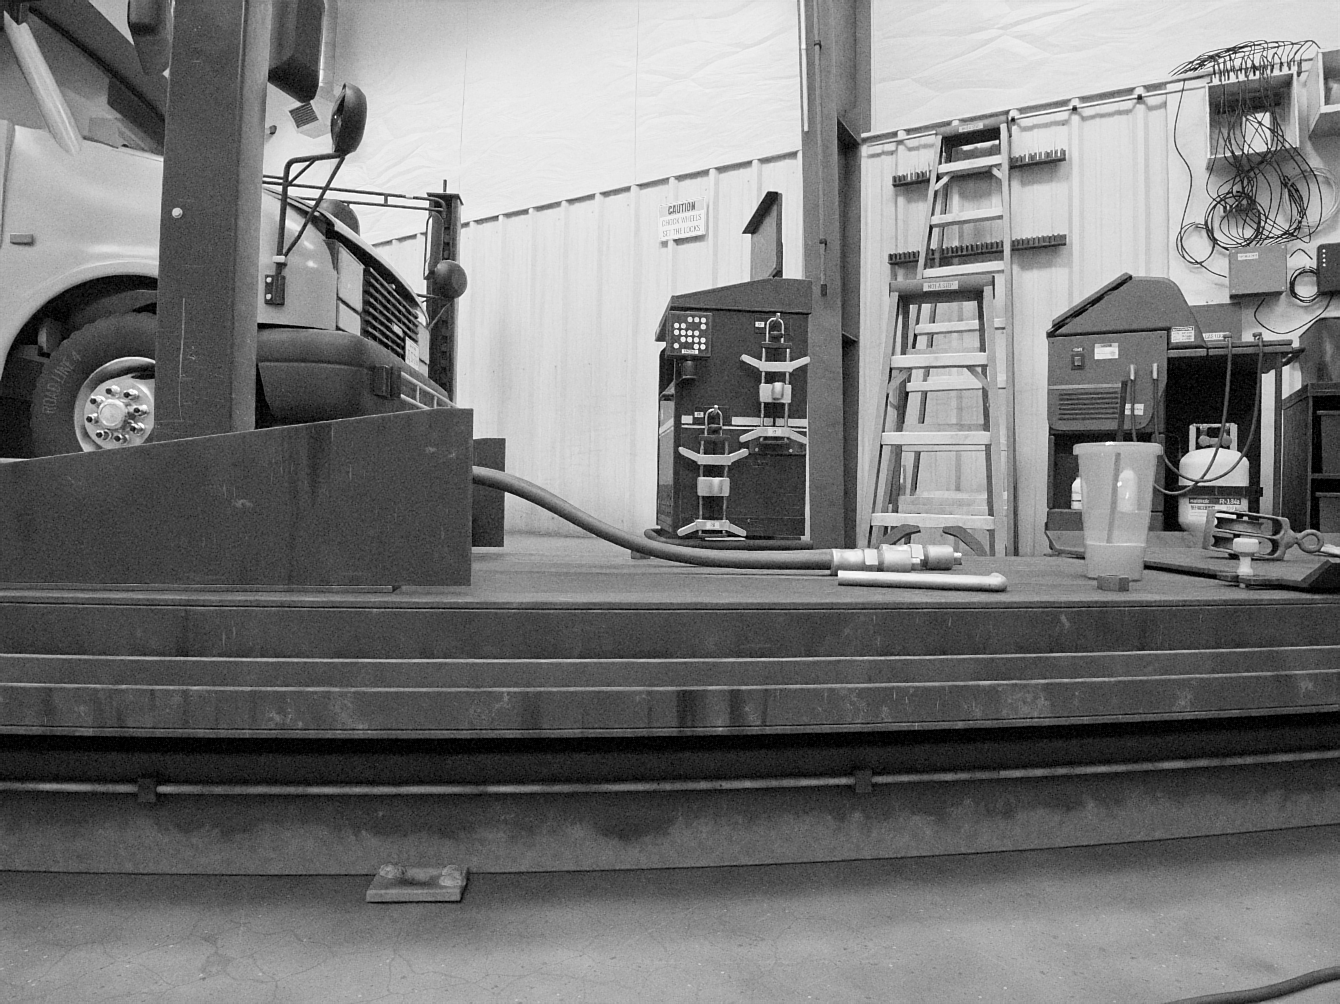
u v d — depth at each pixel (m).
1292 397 3.077
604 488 5.493
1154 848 0.774
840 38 4.480
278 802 0.691
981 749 0.765
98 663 0.625
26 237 2.637
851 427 4.551
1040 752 0.772
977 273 3.855
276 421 3.225
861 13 4.697
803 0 4.128
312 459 0.701
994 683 0.669
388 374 3.033
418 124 6.736
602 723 0.631
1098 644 0.746
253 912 0.631
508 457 5.944
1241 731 0.799
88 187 2.699
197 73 1.971
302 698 0.605
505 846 0.715
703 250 5.094
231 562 0.691
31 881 0.653
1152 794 0.788
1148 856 0.757
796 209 4.758
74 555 0.671
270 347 2.743
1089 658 0.722
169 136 1.966
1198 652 0.735
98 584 0.674
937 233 4.333
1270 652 0.745
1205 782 0.795
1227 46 3.767
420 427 0.715
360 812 0.700
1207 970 0.564
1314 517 2.893
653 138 5.492
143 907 0.626
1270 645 0.768
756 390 3.165
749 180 4.925
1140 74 3.957
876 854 0.755
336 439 0.704
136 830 0.677
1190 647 0.757
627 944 0.607
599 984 0.555
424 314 4.411
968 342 4.256
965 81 4.411
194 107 1.971
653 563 1.037
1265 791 0.803
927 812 0.760
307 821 0.695
